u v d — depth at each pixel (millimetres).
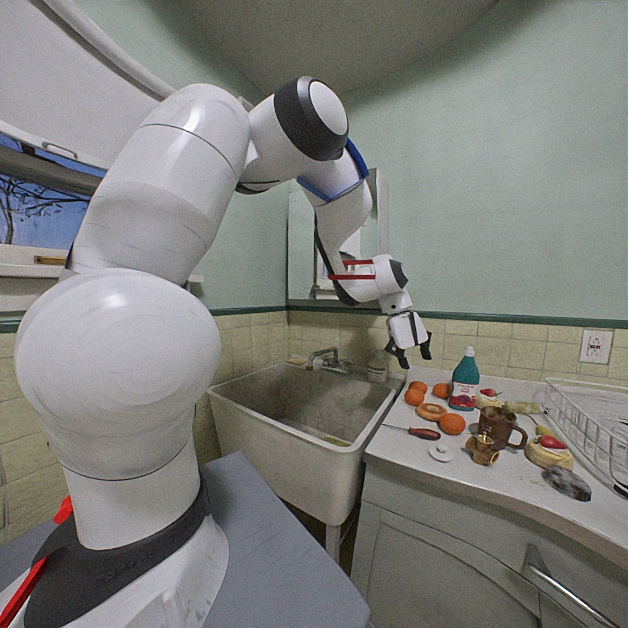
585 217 514
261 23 614
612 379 499
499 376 683
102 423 80
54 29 381
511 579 315
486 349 705
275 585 188
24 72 351
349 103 908
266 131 219
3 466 372
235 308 908
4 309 362
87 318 76
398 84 770
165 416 102
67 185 477
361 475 570
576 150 509
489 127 622
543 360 604
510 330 659
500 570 322
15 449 381
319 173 316
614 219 482
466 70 631
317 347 1113
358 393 878
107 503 128
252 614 169
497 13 583
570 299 556
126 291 89
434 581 395
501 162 622
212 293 820
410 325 584
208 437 815
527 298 629
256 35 645
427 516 397
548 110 532
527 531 298
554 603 291
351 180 335
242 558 214
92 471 120
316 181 331
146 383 87
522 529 301
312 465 513
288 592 183
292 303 1195
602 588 265
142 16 511
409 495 421
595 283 515
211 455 825
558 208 550
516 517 306
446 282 774
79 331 73
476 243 705
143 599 135
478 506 341
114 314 82
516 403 558
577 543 269
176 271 213
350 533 853
